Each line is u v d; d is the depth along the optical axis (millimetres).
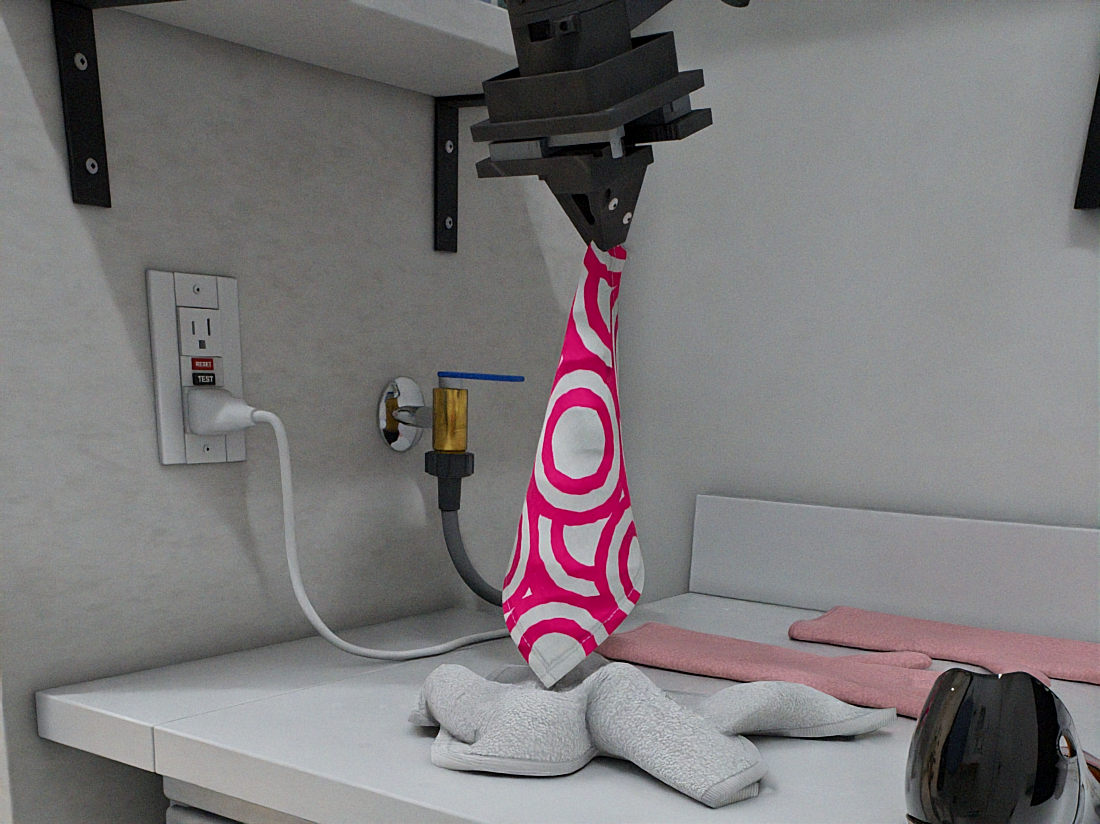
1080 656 1010
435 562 1134
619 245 754
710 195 1193
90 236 823
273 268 936
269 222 926
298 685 888
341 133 963
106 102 818
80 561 858
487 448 1159
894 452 1145
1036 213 1047
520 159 723
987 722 497
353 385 1017
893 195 1104
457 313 1094
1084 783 557
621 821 658
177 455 894
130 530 883
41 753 864
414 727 803
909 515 1131
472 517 1161
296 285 955
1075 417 1060
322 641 1015
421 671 937
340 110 958
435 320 1075
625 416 1288
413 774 717
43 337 811
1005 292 1070
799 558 1195
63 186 805
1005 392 1085
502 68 908
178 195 866
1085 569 1061
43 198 797
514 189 1121
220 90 878
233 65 882
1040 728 500
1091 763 654
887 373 1134
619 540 771
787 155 1147
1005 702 497
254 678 901
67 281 817
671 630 1040
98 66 810
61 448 833
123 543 881
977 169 1065
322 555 1025
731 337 1208
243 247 913
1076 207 1013
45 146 793
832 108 1118
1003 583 1098
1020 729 497
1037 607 1087
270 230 928
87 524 857
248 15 798
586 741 734
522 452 1200
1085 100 1016
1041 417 1073
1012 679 498
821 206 1138
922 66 1074
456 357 1103
